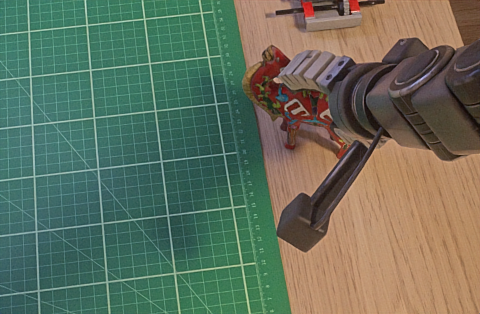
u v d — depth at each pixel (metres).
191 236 0.756
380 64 0.628
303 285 0.738
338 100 0.627
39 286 0.734
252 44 0.861
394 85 0.542
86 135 0.806
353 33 0.868
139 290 0.732
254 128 0.810
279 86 0.757
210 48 0.855
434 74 0.519
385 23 0.874
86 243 0.753
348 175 0.602
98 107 0.821
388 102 0.553
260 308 0.725
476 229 0.763
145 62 0.847
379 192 0.781
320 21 0.851
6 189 0.779
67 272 0.740
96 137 0.805
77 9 0.879
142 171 0.788
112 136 0.806
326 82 0.638
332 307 0.728
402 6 0.885
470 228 0.764
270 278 0.738
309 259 0.749
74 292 0.731
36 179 0.784
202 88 0.832
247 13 0.880
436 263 0.748
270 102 0.760
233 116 0.817
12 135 0.806
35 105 0.822
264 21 0.875
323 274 0.742
